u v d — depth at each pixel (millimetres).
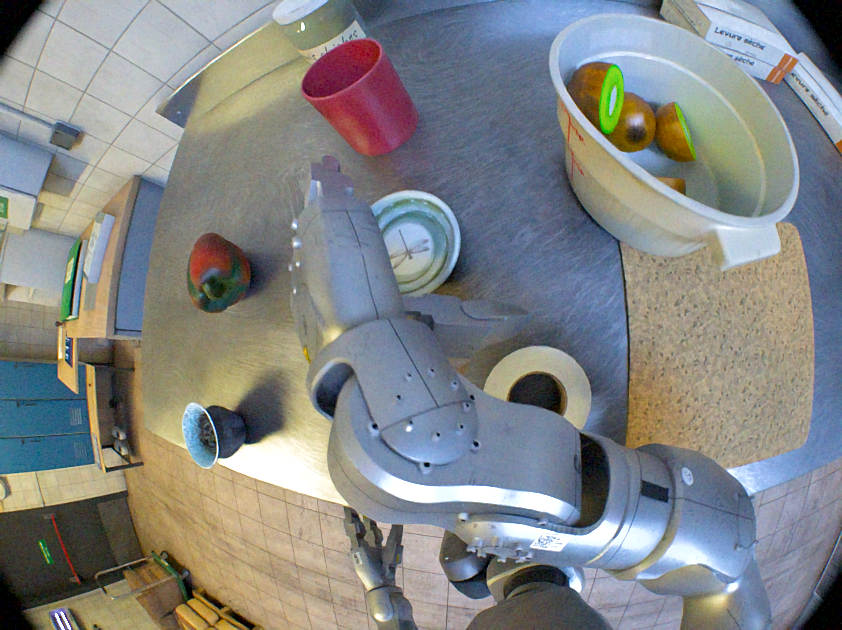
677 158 180
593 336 220
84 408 1570
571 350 225
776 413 146
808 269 139
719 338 179
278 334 312
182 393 367
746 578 59
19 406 930
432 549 1104
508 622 217
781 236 153
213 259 268
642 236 178
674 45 123
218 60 327
